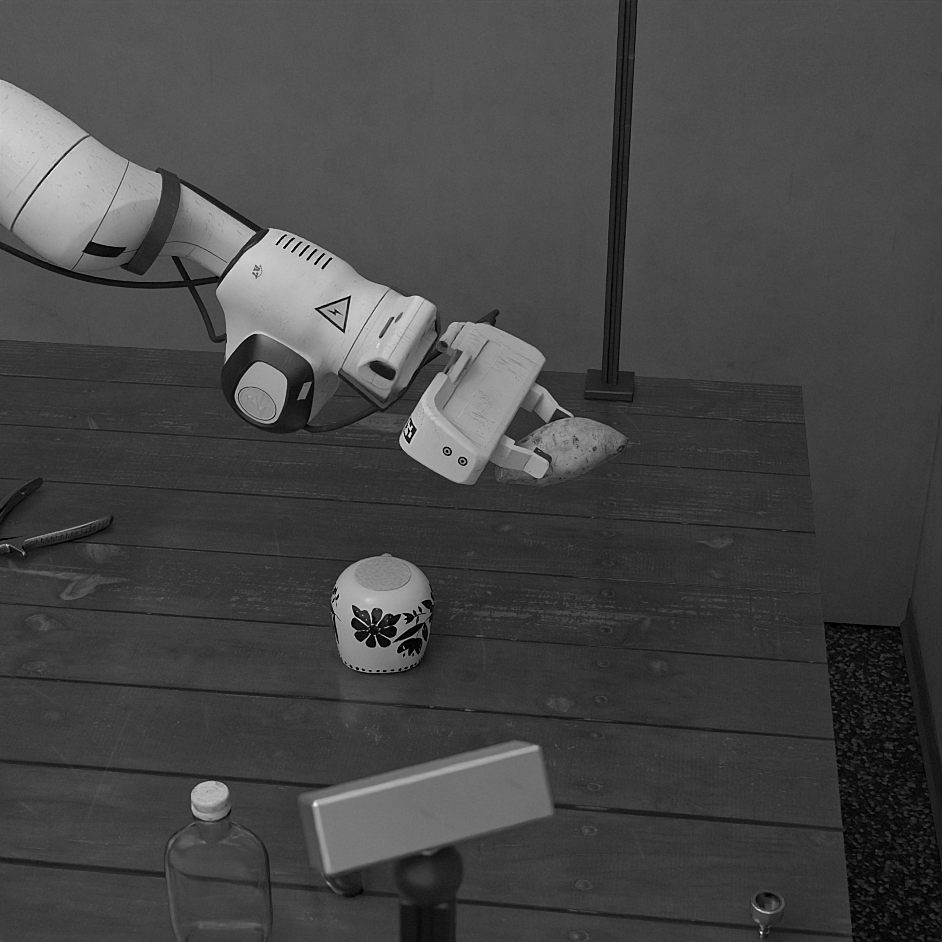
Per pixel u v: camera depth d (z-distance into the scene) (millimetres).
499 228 2729
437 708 1632
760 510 1936
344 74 2631
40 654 1702
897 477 2873
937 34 2504
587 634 1734
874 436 2839
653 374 2827
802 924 1395
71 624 1746
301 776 1548
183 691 1653
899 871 2518
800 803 1519
